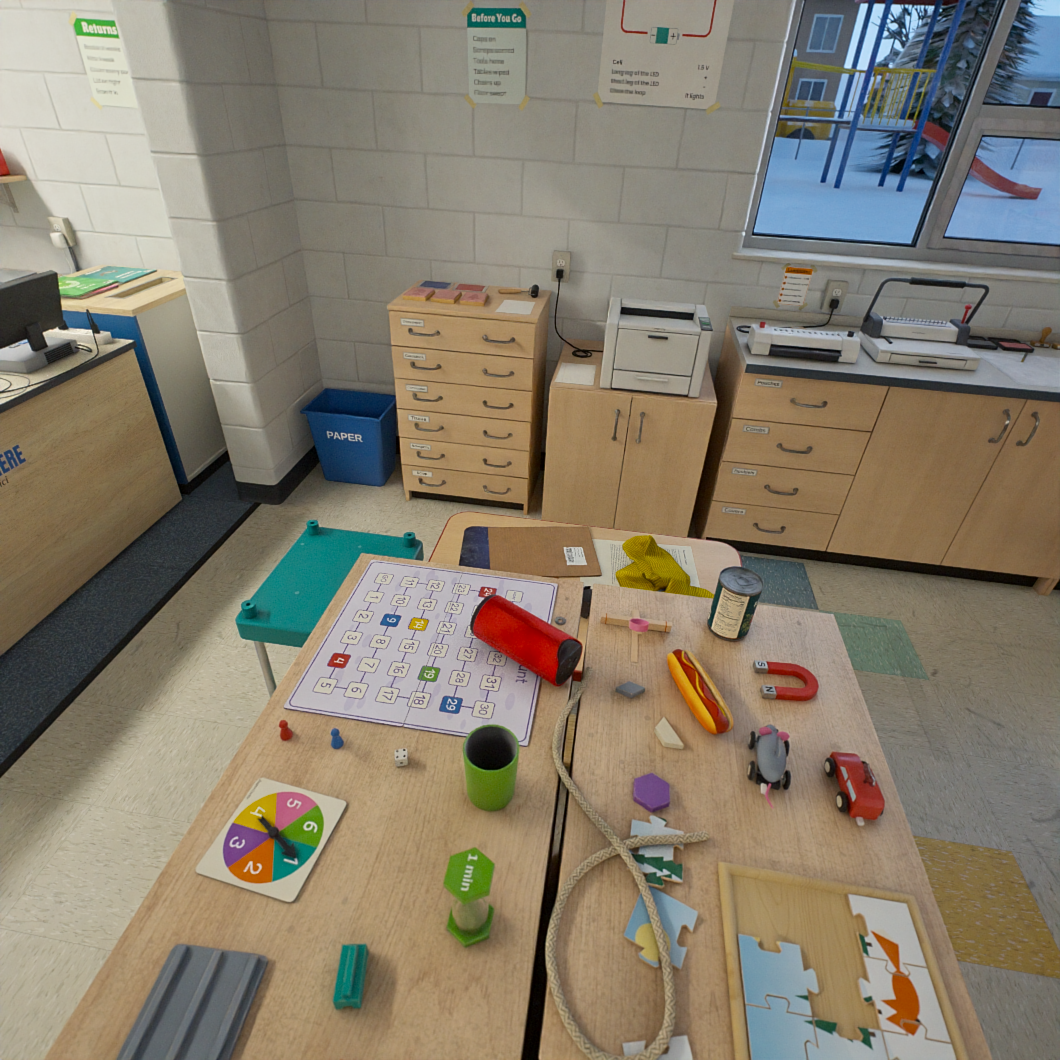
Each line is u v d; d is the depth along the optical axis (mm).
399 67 2382
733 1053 572
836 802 778
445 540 1674
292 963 615
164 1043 556
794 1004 598
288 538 2690
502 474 2789
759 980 614
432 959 623
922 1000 606
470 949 632
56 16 2458
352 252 2797
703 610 1066
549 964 616
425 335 2436
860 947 643
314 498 2956
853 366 2219
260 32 2335
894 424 2264
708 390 2403
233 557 2568
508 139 2460
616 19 2205
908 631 2376
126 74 2532
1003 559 2502
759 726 873
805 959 634
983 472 2314
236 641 2188
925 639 2344
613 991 608
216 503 2886
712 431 2740
